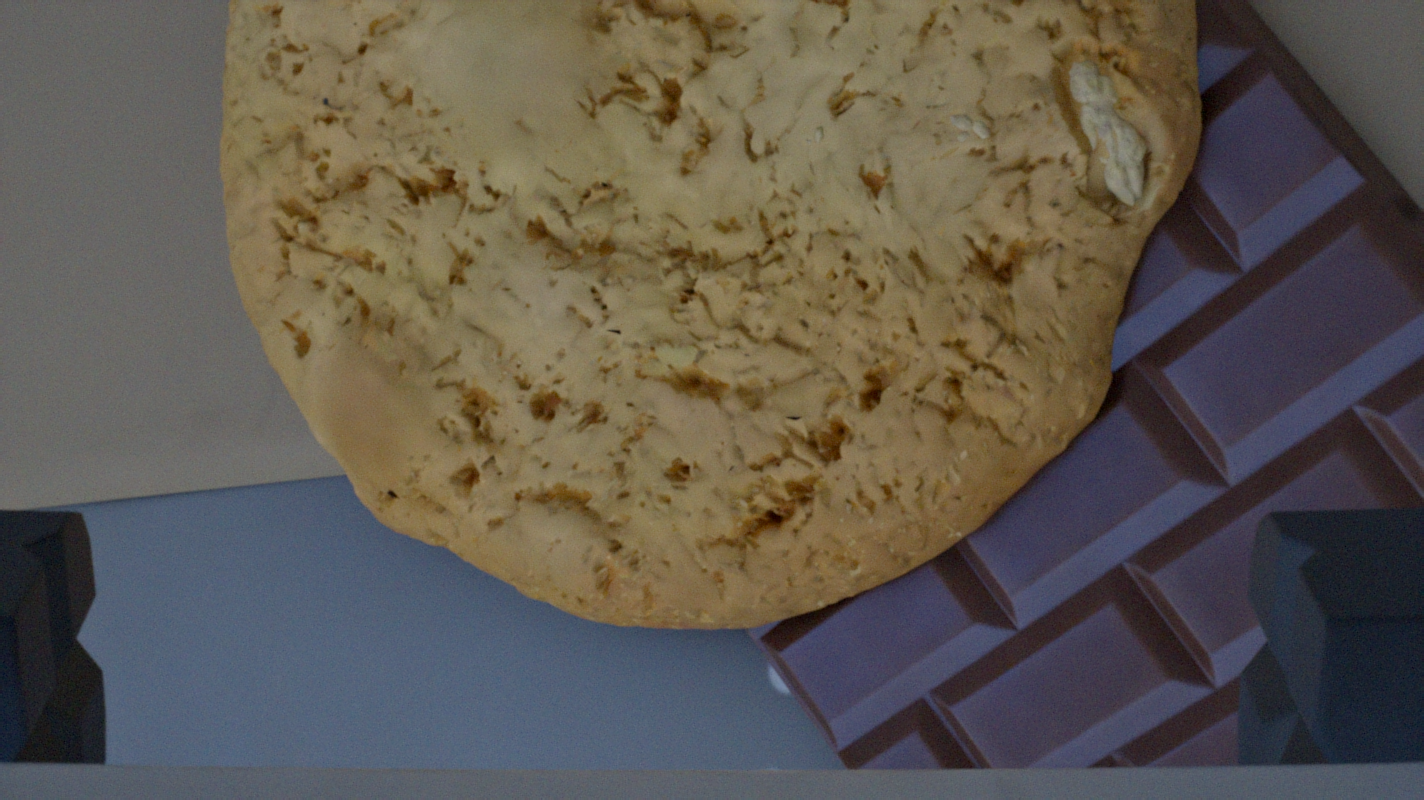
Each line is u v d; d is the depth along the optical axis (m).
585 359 0.263
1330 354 0.248
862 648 0.262
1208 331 0.253
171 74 0.306
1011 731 0.256
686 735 0.276
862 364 0.254
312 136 0.278
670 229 0.262
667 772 0.097
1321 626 0.132
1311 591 0.134
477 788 0.095
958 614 0.259
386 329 0.272
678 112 0.262
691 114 0.262
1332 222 0.251
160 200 0.305
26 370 0.310
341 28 0.277
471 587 0.287
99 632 0.303
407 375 0.269
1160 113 0.249
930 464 0.251
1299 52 0.260
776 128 0.259
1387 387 0.248
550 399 0.267
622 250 0.264
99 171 0.309
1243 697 0.150
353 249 0.275
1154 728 0.253
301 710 0.293
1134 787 0.096
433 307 0.271
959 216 0.252
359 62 0.276
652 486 0.261
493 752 0.284
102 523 0.304
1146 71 0.249
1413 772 0.097
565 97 0.265
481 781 0.096
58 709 0.142
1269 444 0.251
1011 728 0.256
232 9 0.287
